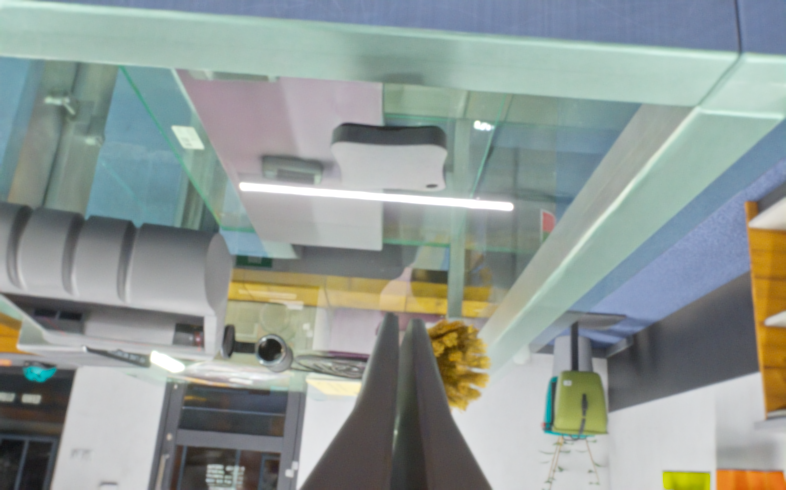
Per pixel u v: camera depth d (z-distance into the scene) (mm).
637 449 4764
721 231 2983
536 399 5475
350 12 200
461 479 122
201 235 337
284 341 607
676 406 4182
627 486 4901
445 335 495
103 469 5262
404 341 158
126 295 339
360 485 115
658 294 3983
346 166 240
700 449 3825
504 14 201
